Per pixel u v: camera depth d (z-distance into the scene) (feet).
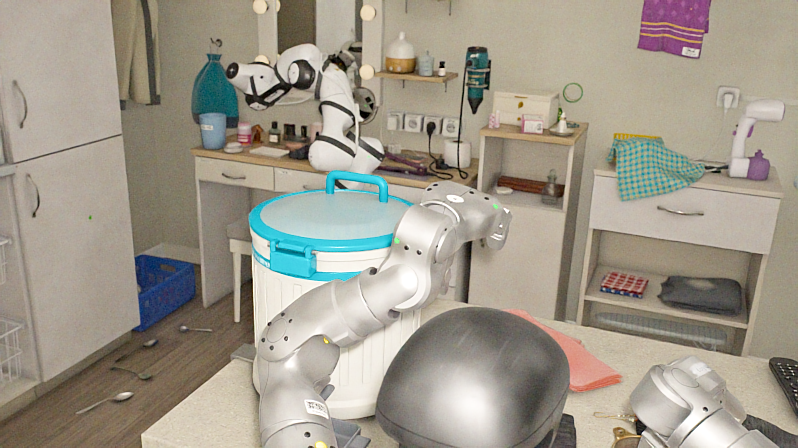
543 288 9.481
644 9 8.280
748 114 8.306
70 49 8.318
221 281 11.597
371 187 9.582
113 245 9.449
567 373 1.682
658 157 8.558
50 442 8.116
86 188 8.866
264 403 2.291
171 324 10.790
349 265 3.283
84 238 8.961
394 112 10.643
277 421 2.201
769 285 9.573
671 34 8.244
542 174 10.171
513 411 1.461
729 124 9.171
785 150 9.029
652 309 9.016
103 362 9.730
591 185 10.029
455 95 10.348
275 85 8.966
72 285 8.895
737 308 8.746
